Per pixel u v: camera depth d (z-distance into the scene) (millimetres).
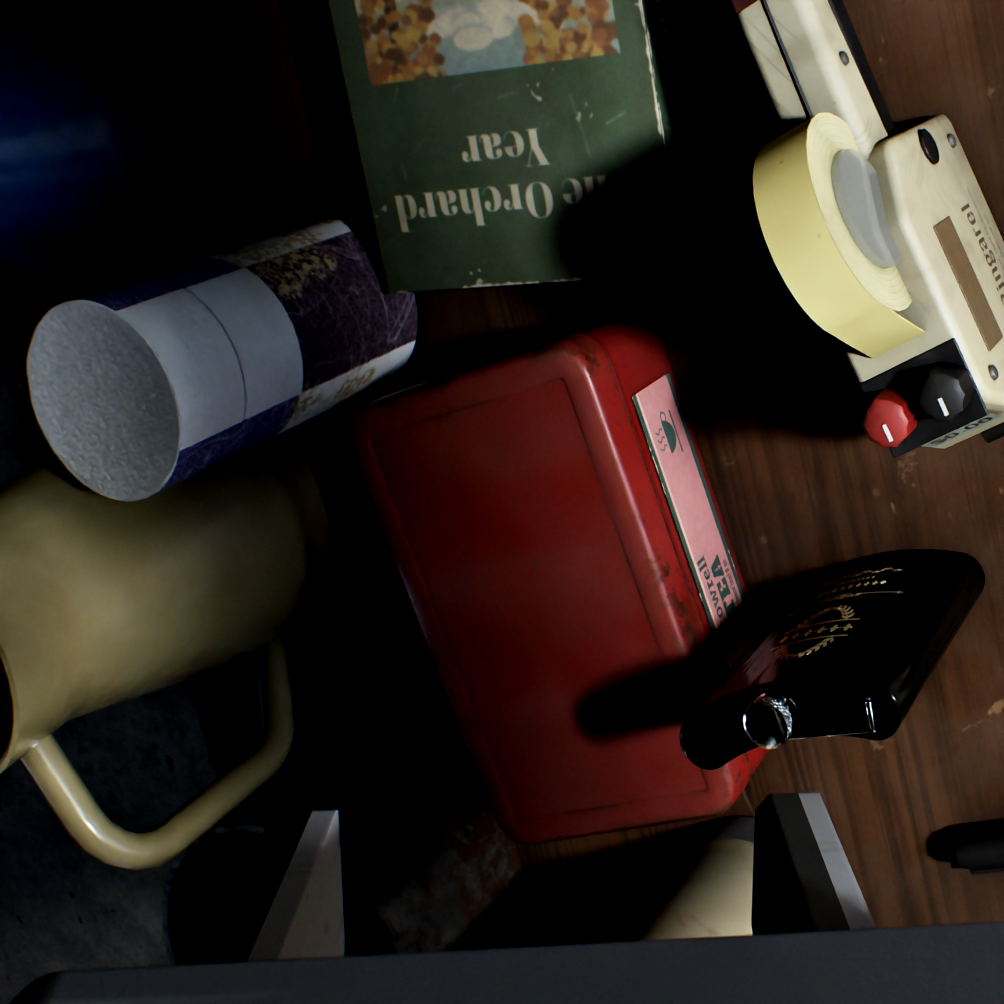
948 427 533
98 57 644
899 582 625
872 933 144
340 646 796
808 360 648
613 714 658
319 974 134
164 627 641
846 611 607
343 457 751
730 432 672
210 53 706
